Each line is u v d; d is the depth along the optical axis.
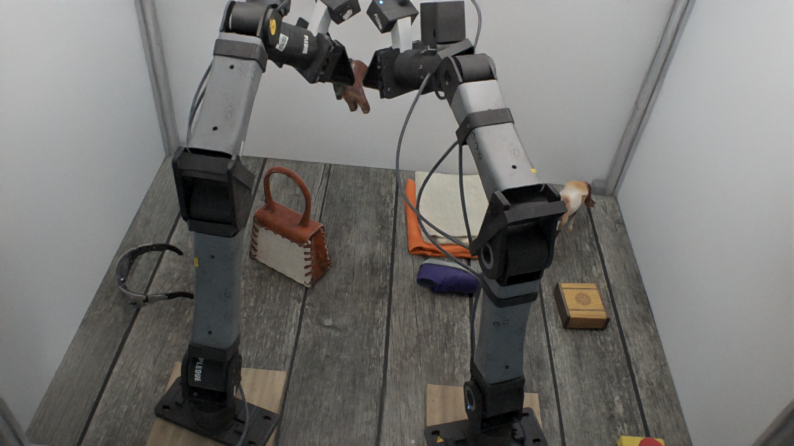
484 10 1.292
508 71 1.380
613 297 1.319
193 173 0.829
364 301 1.265
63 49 1.031
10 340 0.953
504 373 0.932
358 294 1.276
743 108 1.023
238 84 0.855
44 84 0.984
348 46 1.361
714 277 1.066
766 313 0.914
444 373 1.156
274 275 1.297
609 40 1.320
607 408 1.127
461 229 1.393
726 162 1.061
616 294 1.325
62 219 1.078
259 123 1.504
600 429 1.096
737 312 0.988
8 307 0.941
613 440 1.083
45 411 1.047
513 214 0.763
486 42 1.338
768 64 0.964
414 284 1.306
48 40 0.984
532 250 0.814
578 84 1.391
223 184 0.837
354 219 1.434
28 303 0.994
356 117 1.479
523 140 1.496
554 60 1.356
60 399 1.065
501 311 0.869
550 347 1.215
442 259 1.363
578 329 1.251
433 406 1.089
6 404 0.903
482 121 0.839
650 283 1.317
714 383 1.036
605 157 1.516
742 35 1.045
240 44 0.863
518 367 0.937
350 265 1.332
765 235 0.934
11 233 0.932
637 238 1.406
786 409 0.803
